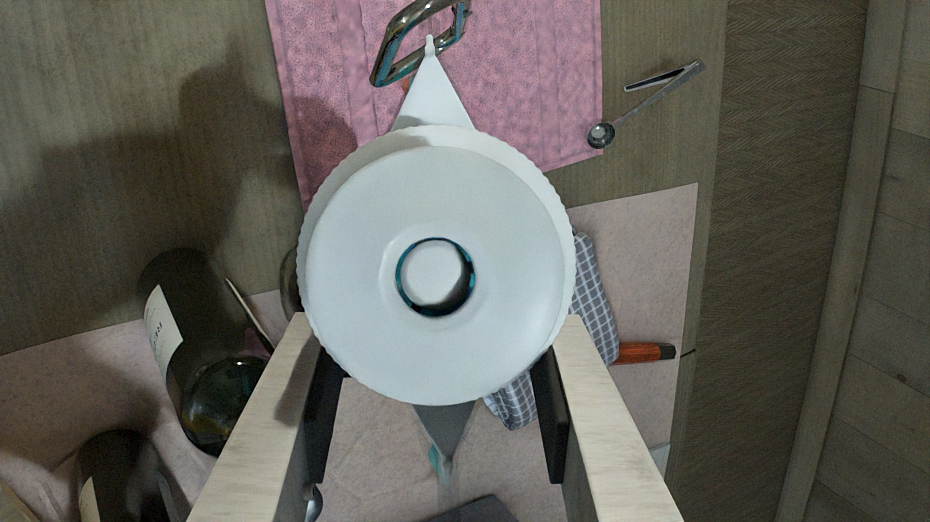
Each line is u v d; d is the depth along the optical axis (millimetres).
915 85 2033
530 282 79
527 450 897
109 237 563
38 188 522
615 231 840
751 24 1852
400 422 781
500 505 863
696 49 807
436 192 78
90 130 528
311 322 106
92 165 537
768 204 2146
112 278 576
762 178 2089
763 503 2833
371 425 763
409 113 137
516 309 79
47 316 557
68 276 556
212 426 429
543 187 106
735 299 2224
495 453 871
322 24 587
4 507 571
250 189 611
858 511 2566
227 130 583
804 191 2220
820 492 2716
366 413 754
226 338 459
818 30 1999
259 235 630
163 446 650
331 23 591
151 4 518
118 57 520
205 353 446
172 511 557
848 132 2241
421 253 82
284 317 668
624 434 105
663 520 89
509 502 916
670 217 879
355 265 78
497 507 860
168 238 589
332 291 78
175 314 499
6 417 565
